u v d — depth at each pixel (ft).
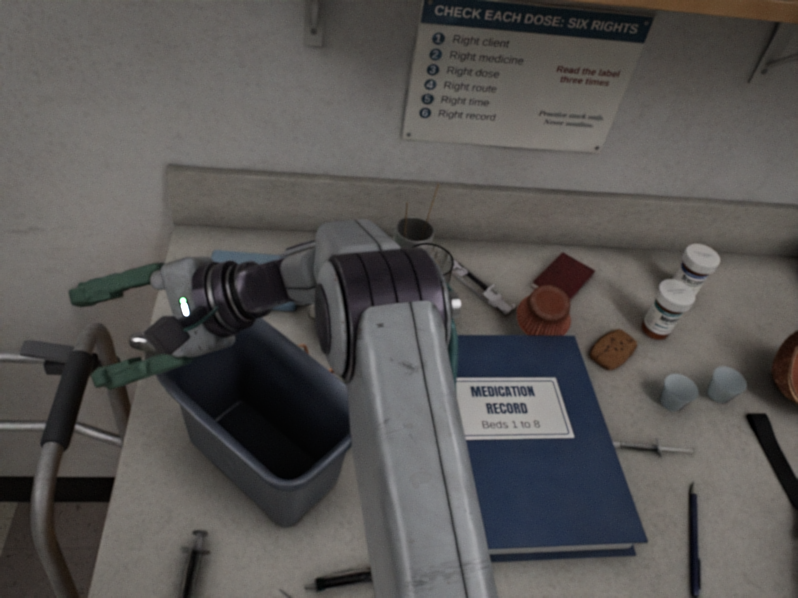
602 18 2.925
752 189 3.679
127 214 3.545
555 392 2.935
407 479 1.070
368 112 3.206
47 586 5.079
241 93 3.097
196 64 2.986
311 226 3.587
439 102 3.165
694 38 3.040
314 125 3.238
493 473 2.634
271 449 2.712
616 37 2.990
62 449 2.967
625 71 3.110
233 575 2.380
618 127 3.348
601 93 3.183
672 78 3.175
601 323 3.420
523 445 2.736
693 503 2.765
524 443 2.743
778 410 3.179
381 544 1.113
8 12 2.779
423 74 3.060
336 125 3.245
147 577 2.341
